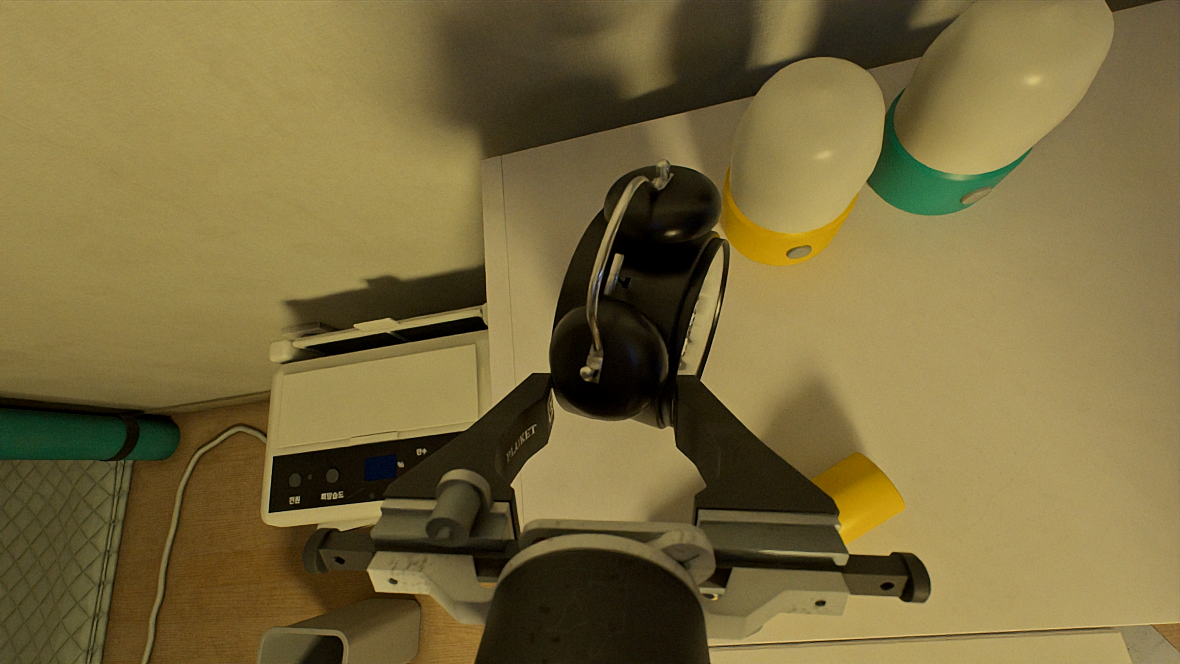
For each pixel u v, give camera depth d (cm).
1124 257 25.9
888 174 27.3
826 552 12.5
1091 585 22.6
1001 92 20.2
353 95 34.8
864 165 21.4
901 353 26.9
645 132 34.2
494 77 34.6
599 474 28.6
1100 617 22.2
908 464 25.4
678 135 33.6
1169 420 23.6
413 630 98.3
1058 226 27.0
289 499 53.3
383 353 56.1
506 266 33.7
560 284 32.4
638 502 27.7
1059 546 23.2
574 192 34.1
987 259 27.3
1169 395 23.9
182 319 70.3
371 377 54.6
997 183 26.1
